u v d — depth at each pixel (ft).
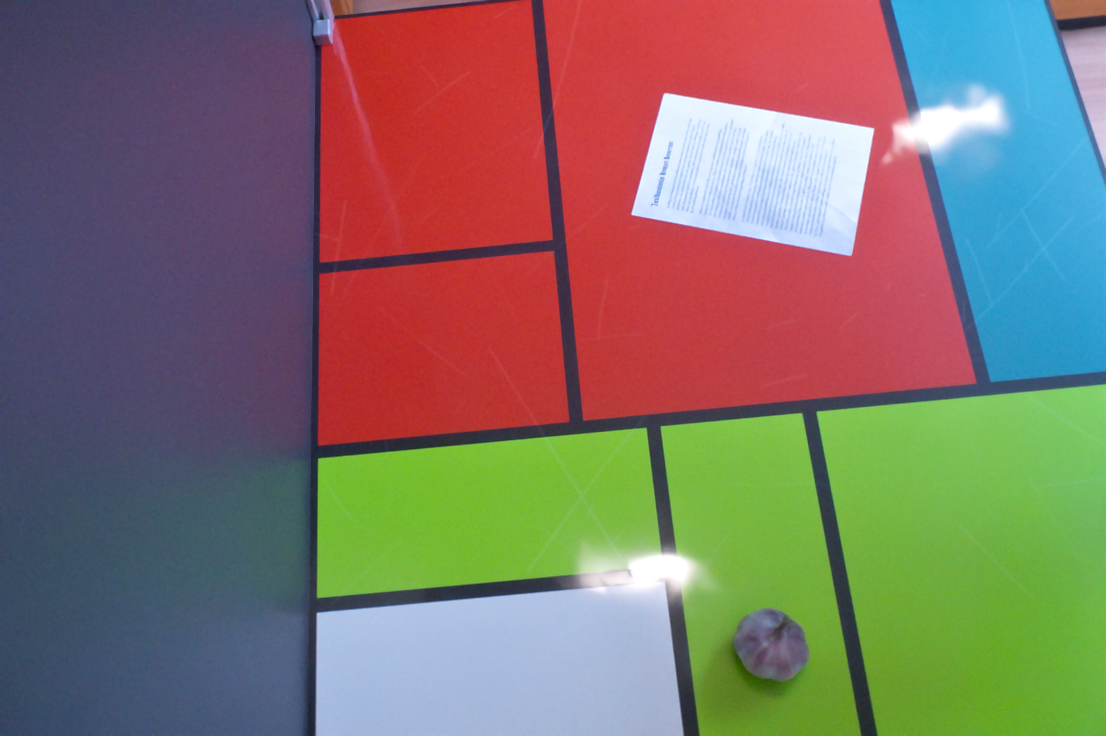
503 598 3.275
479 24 4.152
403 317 3.671
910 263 3.645
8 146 1.727
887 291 3.608
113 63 2.182
